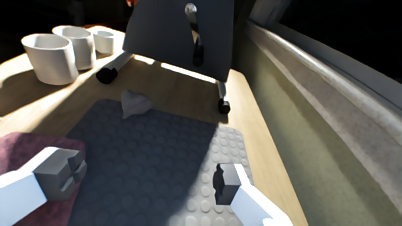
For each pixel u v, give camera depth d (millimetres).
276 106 558
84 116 275
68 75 302
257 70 771
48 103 268
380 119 231
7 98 242
